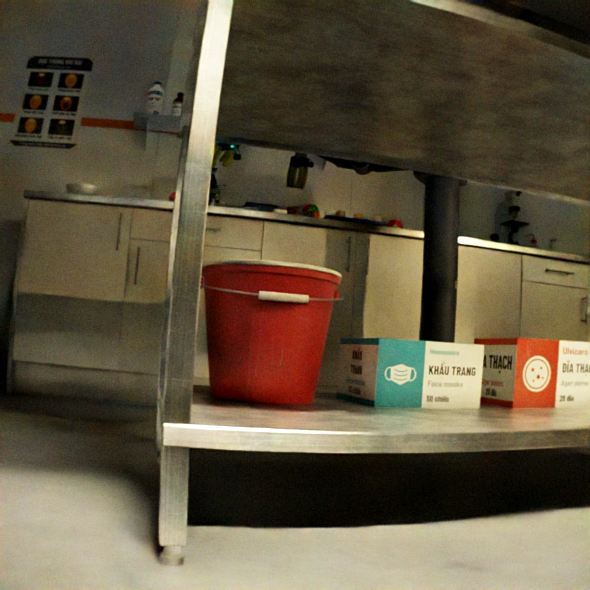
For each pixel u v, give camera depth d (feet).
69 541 2.505
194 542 2.774
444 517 3.497
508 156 4.976
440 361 4.067
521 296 9.972
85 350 8.267
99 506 3.178
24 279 8.119
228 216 8.928
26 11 10.323
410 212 11.888
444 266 7.926
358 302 9.261
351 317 9.218
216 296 3.792
